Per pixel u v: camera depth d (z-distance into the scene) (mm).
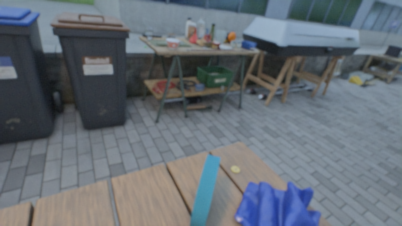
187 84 2323
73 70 1445
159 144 1736
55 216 346
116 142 1690
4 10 1266
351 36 2859
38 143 1556
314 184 1562
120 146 1650
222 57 2832
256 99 2889
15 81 1309
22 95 1371
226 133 2021
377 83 4672
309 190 410
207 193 298
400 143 2317
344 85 4148
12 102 1366
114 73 1591
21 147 1497
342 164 1829
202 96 2733
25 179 1268
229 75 2346
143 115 2112
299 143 2042
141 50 2290
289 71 2618
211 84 2284
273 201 401
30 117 1471
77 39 1352
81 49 1395
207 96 2755
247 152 569
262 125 2259
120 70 1600
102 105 1693
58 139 1625
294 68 3528
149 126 1954
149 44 1779
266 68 3410
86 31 1339
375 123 2706
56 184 1266
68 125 1800
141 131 1864
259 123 2290
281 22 2230
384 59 4753
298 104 2933
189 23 2136
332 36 2616
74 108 2056
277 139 2050
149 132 1869
